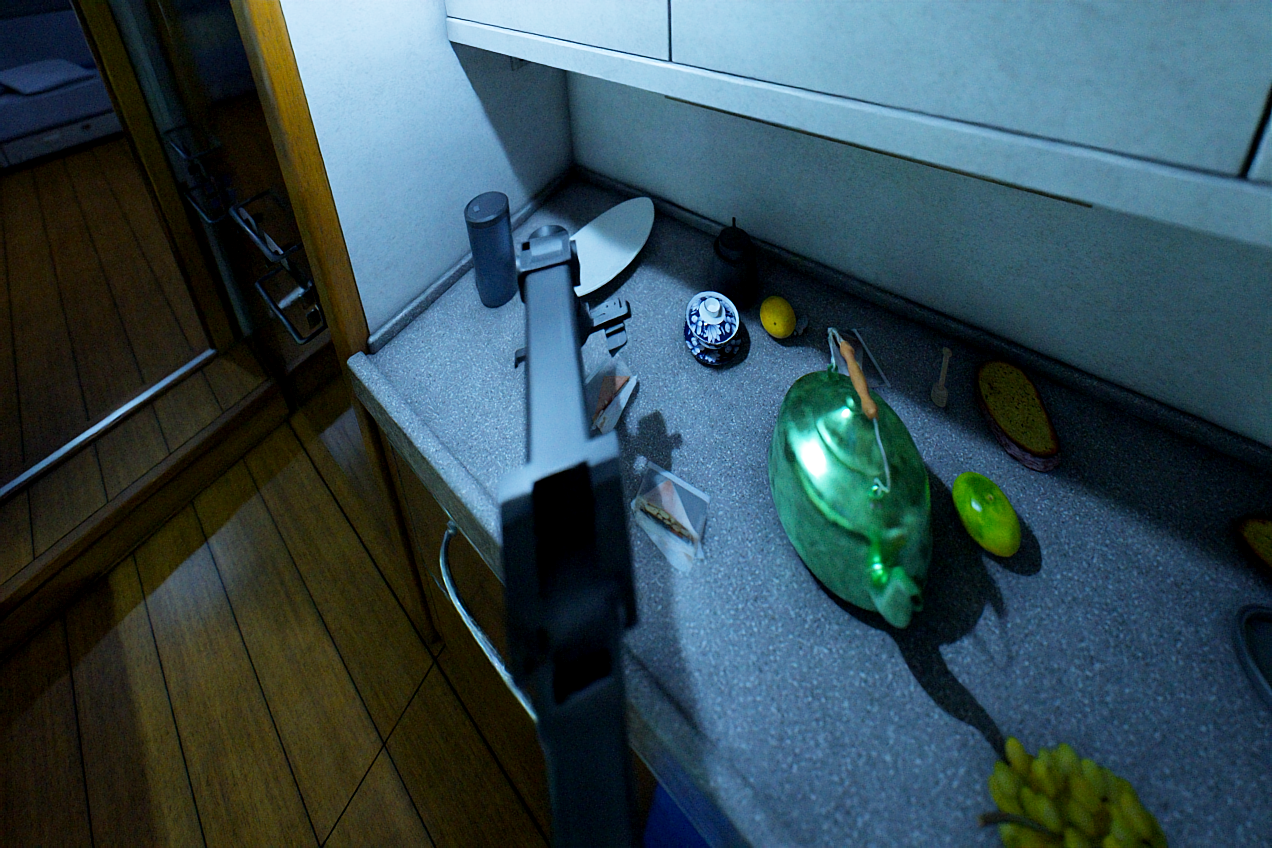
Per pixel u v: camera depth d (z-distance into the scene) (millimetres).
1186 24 312
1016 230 689
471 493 578
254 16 594
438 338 806
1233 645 453
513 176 1059
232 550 1157
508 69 1008
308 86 661
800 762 402
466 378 737
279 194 784
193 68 941
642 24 585
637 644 469
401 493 829
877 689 437
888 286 829
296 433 1408
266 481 1293
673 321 821
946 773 395
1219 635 460
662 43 575
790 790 390
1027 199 670
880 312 822
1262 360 570
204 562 1138
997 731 413
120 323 1615
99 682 966
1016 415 642
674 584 509
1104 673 441
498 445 645
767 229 950
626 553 285
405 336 812
